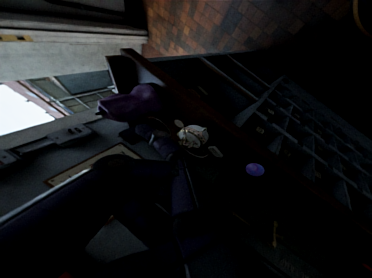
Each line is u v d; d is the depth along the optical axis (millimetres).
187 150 400
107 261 311
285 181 231
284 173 214
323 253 233
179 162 85
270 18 597
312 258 218
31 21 595
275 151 263
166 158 98
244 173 252
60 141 370
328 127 529
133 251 338
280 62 703
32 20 599
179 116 262
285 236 218
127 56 205
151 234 70
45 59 793
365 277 269
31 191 320
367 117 680
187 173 76
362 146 553
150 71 204
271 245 192
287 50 650
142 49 1195
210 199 71
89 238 63
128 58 207
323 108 630
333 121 574
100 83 1913
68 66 911
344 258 354
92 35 787
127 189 89
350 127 651
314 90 716
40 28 631
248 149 218
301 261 206
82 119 455
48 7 656
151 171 70
